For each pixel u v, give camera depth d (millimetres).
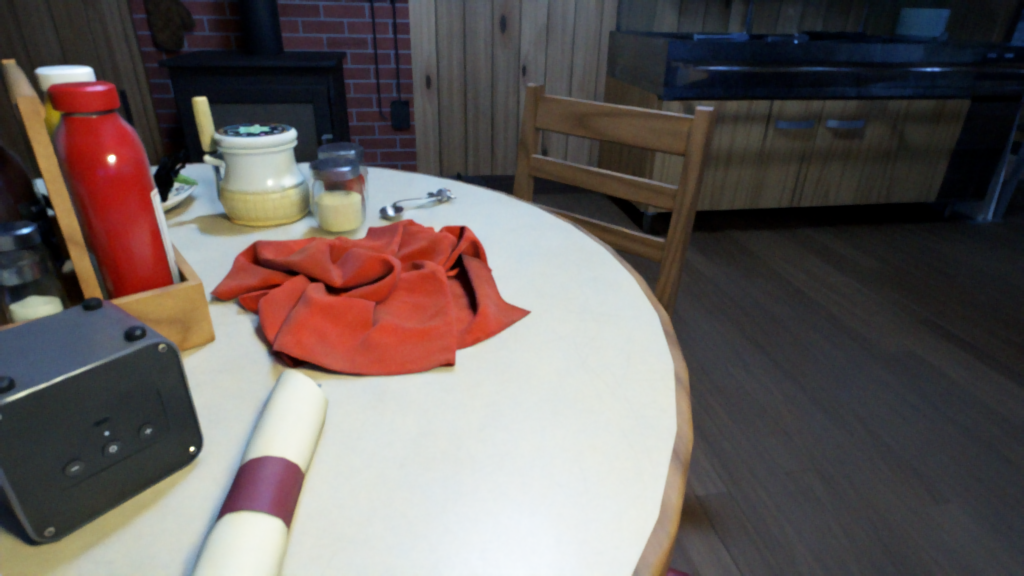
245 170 683
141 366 310
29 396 271
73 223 385
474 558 297
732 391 1690
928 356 1885
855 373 1788
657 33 2960
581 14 2965
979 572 1165
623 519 321
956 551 1208
